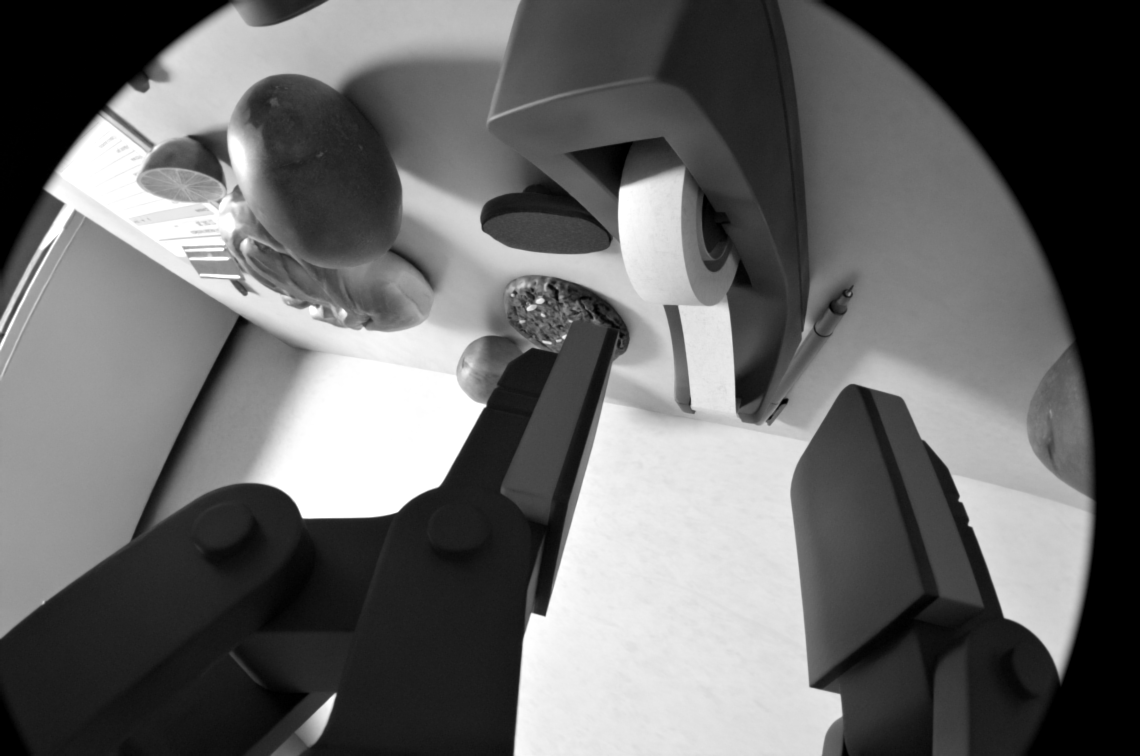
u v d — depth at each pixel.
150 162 0.243
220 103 0.226
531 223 0.201
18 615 0.641
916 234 0.151
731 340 0.176
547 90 0.095
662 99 0.087
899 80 0.105
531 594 0.050
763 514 0.346
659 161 0.125
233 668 0.051
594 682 0.366
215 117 0.239
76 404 0.659
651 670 0.349
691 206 0.127
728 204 0.125
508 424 0.059
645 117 0.095
